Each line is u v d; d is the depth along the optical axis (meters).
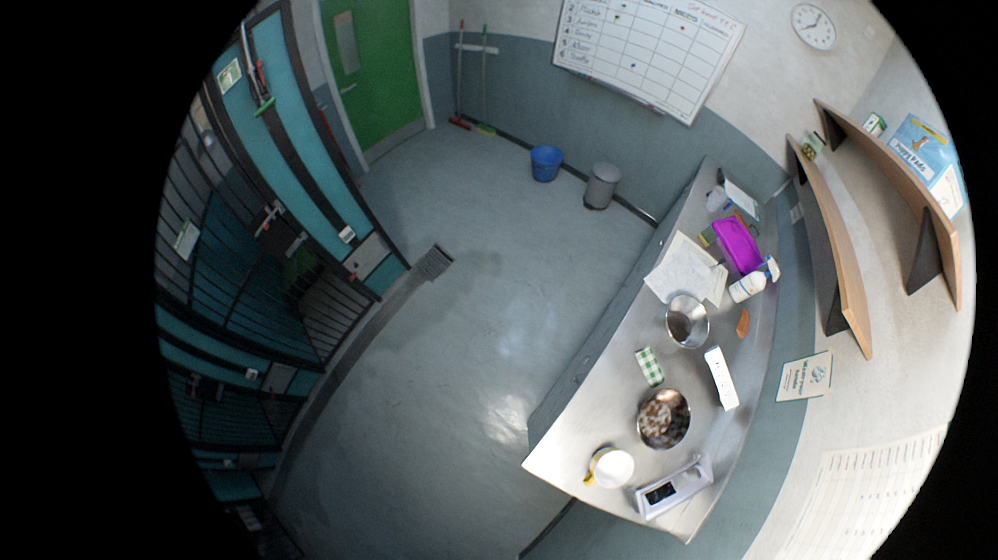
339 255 0.911
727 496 0.390
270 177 0.352
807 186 0.806
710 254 0.908
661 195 1.837
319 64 0.632
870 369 0.203
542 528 0.971
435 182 1.956
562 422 0.562
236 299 0.317
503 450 1.190
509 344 1.486
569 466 0.510
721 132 1.152
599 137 1.769
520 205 1.978
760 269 0.949
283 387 0.681
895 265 0.192
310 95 0.327
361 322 1.322
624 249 1.960
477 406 1.282
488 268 1.685
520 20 1.159
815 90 0.505
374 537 0.604
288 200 0.488
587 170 2.116
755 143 1.040
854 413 0.194
